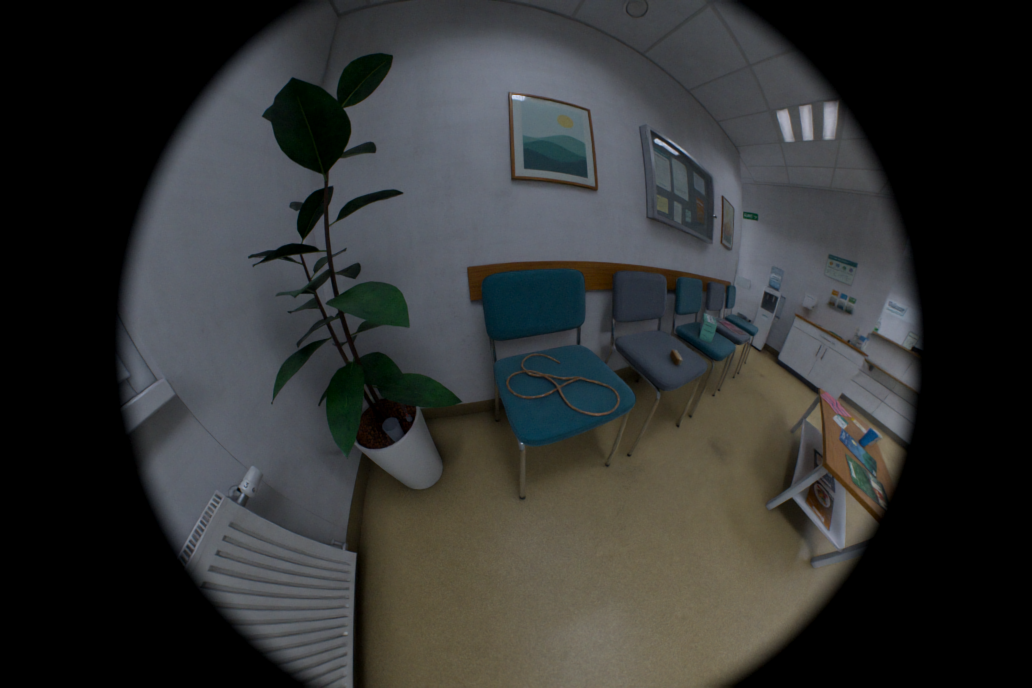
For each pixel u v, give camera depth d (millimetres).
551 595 286
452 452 927
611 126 547
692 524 378
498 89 379
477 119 464
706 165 680
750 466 443
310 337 522
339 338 750
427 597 236
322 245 524
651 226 891
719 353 757
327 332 654
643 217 855
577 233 839
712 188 739
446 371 1006
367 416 628
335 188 423
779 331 1157
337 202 463
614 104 458
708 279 1223
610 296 1046
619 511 577
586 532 522
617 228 863
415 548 425
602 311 1078
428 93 318
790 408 542
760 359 1281
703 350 856
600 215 813
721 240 1066
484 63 264
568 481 768
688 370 673
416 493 678
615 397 605
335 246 557
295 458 286
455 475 804
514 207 724
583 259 909
